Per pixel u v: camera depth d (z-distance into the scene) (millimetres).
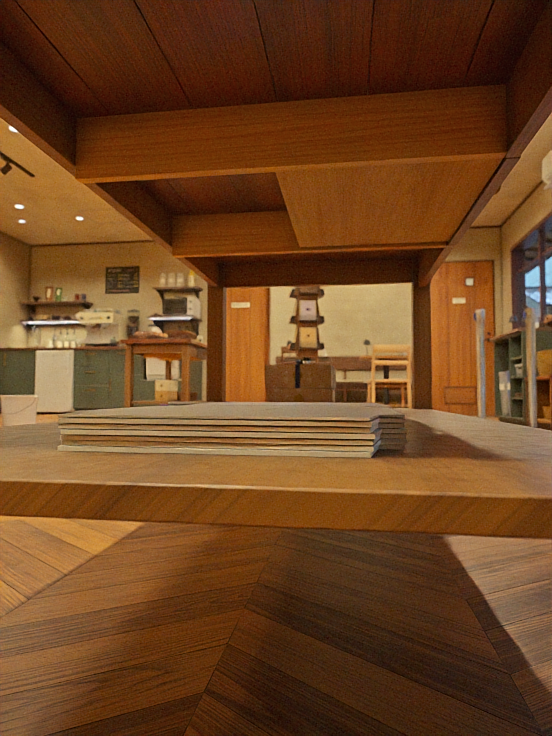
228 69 676
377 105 729
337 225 1022
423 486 244
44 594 705
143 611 651
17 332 7159
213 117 765
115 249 7261
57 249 7394
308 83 706
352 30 603
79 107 768
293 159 743
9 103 639
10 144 4435
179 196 1113
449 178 798
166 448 375
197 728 424
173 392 4409
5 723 429
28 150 4543
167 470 291
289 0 557
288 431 363
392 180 806
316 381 1259
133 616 636
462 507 228
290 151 744
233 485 245
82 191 5461
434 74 685
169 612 648
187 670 513
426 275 1423
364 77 692
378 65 667
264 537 989
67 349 6644
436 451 395
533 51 601
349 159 731
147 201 1081
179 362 6525
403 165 753
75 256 7346
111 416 383
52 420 5207
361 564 835
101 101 752
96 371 6552
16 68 653
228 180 1028
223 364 1672
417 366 1567
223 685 486
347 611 654
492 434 568
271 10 572
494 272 6485
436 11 573
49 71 682
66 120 769
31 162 4779
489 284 6476
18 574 782
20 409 3642
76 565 824
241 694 472
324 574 788
